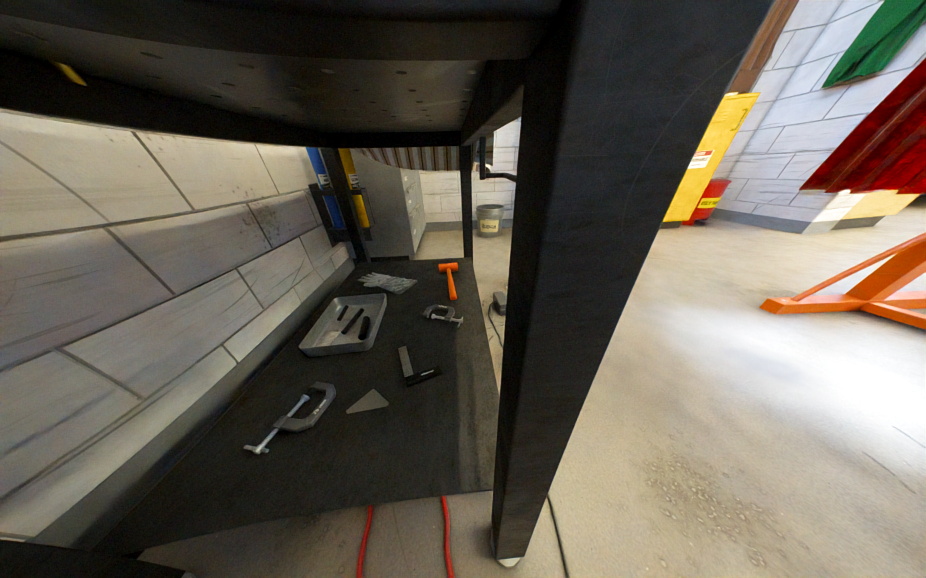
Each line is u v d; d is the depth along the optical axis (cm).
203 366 74.7
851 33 193.4
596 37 7.4
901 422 75.0
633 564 49.1
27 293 50.1
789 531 54.4
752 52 202.4
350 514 56.0
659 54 7.7
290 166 117.9
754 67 207.6
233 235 86.2
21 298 49.7
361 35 8.6
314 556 51.1
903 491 61.8
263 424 55.6
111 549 41.2
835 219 205.1
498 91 22.6
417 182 208.9
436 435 51.8
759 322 111.9
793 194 213.2
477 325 84.6
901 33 174.3
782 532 54.2
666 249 193.0
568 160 9.1
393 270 127.8
